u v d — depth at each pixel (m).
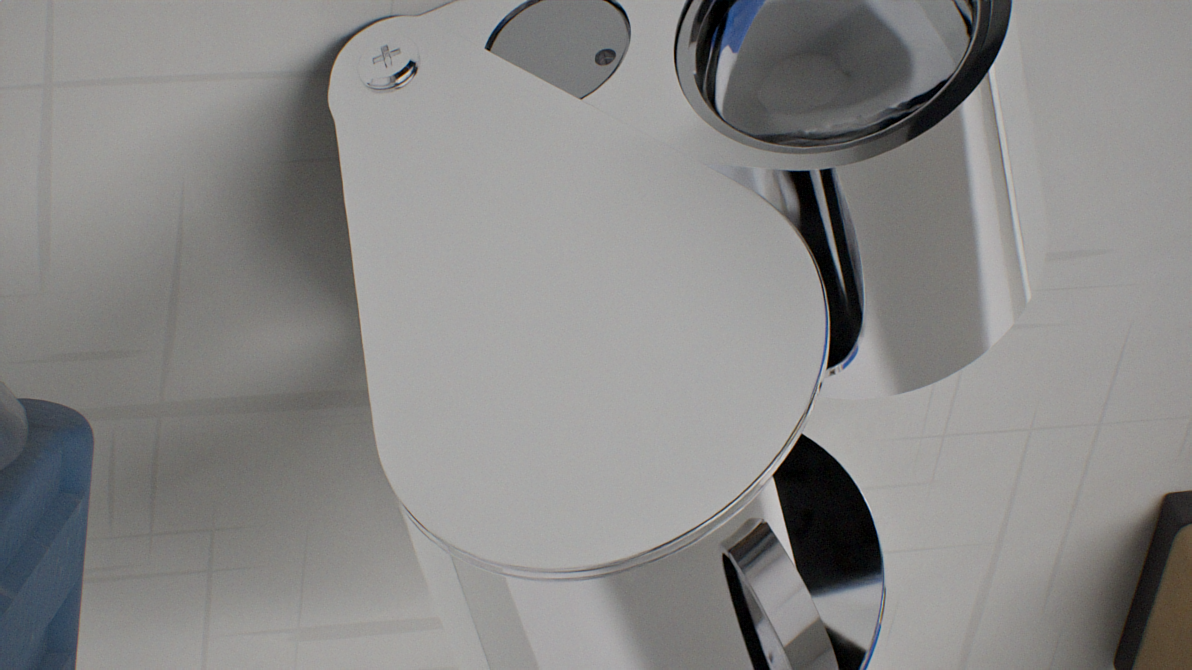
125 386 0.222
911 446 0.247
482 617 0.178
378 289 0.189
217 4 0.202
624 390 0.178
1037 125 0.228
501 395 0.180
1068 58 0.224
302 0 0.204
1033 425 0.249
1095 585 0.264
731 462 0.172
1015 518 0.256
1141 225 0.237
